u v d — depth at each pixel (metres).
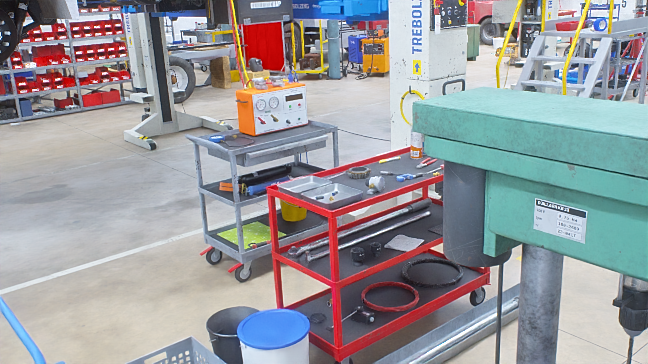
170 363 3.048
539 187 1.122
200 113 9.773
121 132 8.722
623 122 1.015
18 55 9.716
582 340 3.282
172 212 5.479
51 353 3.409
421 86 4.493
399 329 3.471
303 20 14.777
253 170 6.607
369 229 3.456
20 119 9.778
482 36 17.160
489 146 1.146
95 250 4.750
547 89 9.527
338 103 10.016
